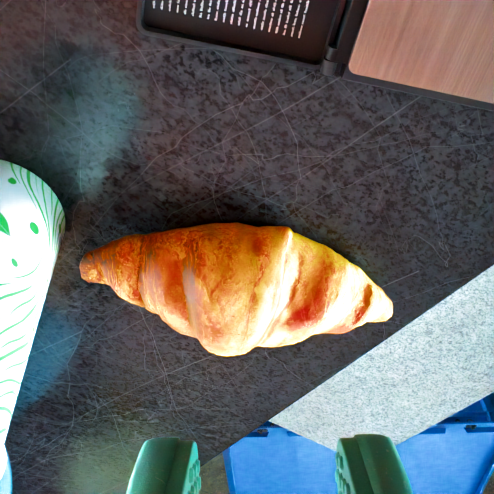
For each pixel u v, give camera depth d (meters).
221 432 0.330
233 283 0.200
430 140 0.200
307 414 0.815
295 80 0.186
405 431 0.841
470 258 0.237
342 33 0.166
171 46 0.179
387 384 0.764
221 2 0.168
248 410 0.314
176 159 0.207
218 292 0.200
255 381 0.296
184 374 0.293
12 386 0.157
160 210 0.223
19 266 0.176
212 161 0.207
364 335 0.270
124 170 0.211
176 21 0.172
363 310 0.227
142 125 0.198
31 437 0.338
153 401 0.310
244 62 0.182
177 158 0.207
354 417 0.818
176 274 0.206
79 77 0.187
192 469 0.102
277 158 0.206
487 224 0.225
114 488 0.379
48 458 0.354
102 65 0.184
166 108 0.194
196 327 0.212
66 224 0.228
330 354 0.280
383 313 0.238
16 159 0.208
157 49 0.180
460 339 0.700
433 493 1.239
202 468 1.804
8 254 0.173
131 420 0.323
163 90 0.189
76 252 0.238
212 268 0.200
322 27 0.173
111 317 0.265
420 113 0.193
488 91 0.174
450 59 0.167
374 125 0.197
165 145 0.203
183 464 0.102
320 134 0.199
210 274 0.200
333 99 0.190
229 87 0.188
